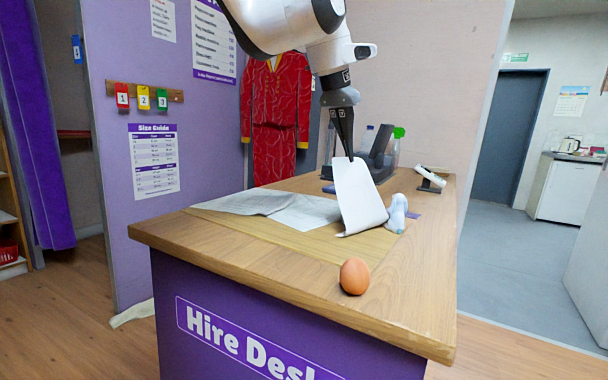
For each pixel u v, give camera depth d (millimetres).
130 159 1506
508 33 4065
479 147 1611
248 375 548
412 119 1677
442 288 446
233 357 558
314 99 1932
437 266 516
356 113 1827
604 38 3630
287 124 1921
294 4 416
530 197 4241
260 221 669
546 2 3423
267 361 513
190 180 1886
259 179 2181
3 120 1742
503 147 4532
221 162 2111
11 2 1484
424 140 1669
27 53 1557
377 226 687
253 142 2117
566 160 3708
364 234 632
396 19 1611
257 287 460
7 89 1617
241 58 2099
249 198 846
